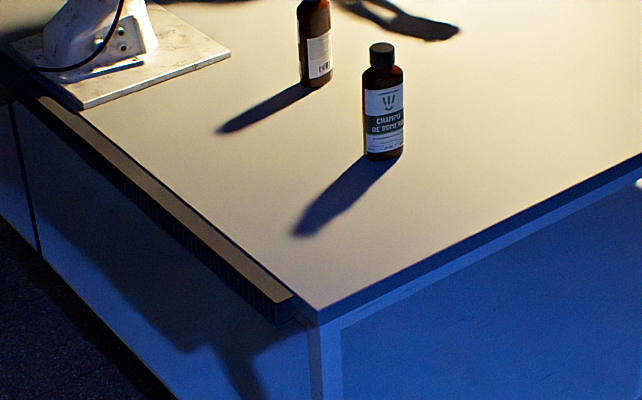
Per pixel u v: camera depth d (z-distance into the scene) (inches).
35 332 113.67
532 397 90.84
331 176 75.65
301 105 83.01
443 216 71.65
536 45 88.68
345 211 72.49
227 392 92.68
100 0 85.64
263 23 93.53
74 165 120.09
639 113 80.26
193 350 96.80
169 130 81.04
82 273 105.67
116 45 87.01
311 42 82.77
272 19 94.03
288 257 69.02
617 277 102.07
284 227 71.42
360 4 95.54
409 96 83.39
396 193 73.82
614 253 104.78
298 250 69.52
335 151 78.02
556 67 85.85
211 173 76.52
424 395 91.50
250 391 92.66
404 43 89.82
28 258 123.22
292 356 95.71
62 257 107.70
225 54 88.74
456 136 78.88
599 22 91.26
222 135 80.23
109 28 86.14
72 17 86.11
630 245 105.61
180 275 104.85
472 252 71.35
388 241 69.86
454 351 95.39
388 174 75.56
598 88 83.18
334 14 94.29
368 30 91.80
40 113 86.04
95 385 107.39
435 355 95.10
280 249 69.67
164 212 74.09
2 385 107.90
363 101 74.95
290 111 82.41
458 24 91.98
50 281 119.95
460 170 75.59
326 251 69.33
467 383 92.37
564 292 100.75
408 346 96.10
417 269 68.42
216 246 70.37
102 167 79.91
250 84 85.72
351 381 93.09
